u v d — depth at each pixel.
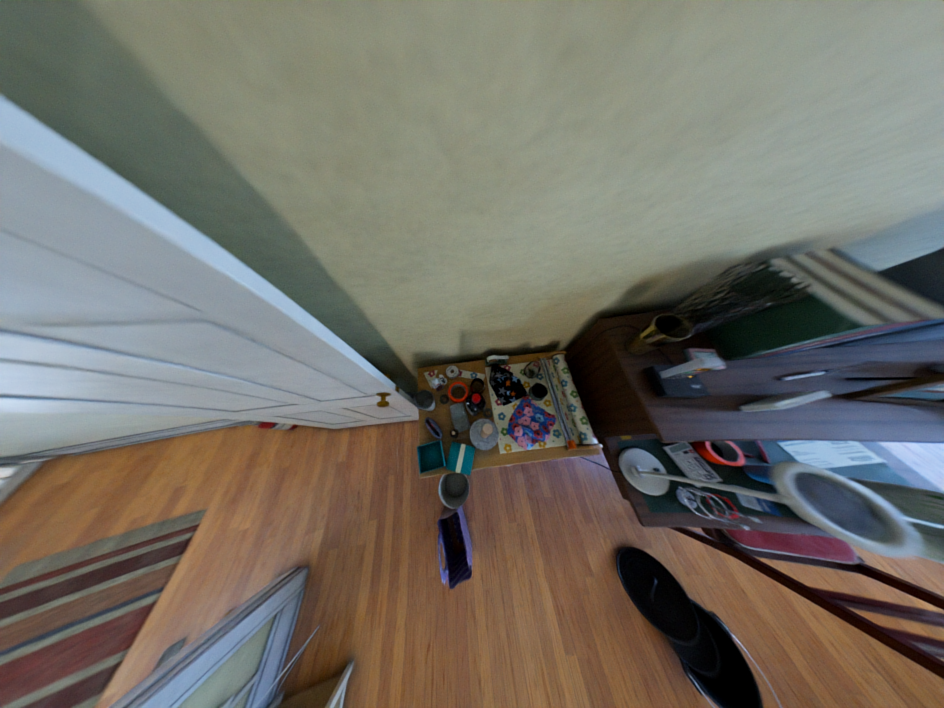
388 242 0.531
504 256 0.612
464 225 0.515
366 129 0.365
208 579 1.472
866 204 0.686
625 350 0.871
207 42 0.314
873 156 0.574
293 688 1.298
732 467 1.001
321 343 0.511
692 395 0.756
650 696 1.270
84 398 0.693
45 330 0.425
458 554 1.436
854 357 0.847
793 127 0.484
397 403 1.160
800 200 0.629
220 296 0.360
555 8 0.312
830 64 0.426
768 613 1.392
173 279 0.330
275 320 0.420
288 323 0.431
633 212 0.555
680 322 0.755
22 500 1.713
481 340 1.071
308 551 1.480
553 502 1.543
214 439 1.793
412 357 1.152
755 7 0.357
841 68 0.434
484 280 0.689
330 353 0.561
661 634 1.336
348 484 1.617
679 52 0.364
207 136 0.373
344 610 1.373
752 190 0.573
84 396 0.670
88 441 1.672
